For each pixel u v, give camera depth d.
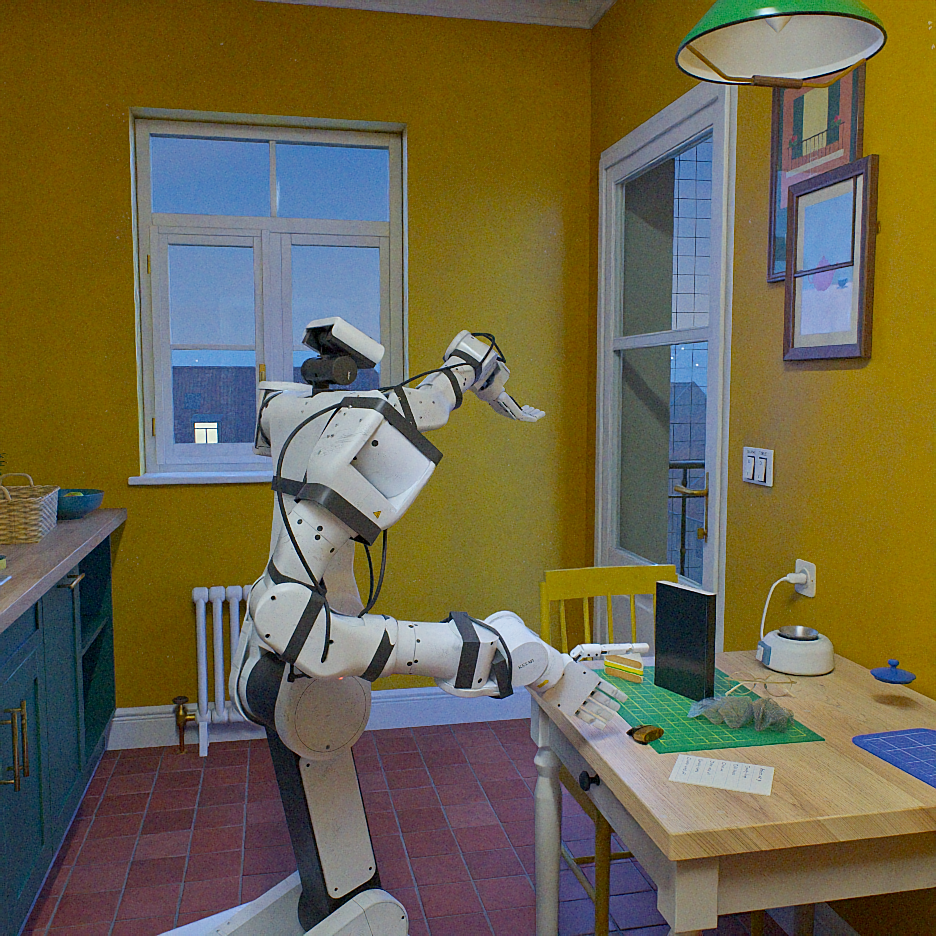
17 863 2.102
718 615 2.693
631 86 3.263
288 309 3.660
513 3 3.543
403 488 1.327
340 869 1.548
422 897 2.489
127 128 3.328
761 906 1.339
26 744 2.005
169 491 3.469
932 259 1.796
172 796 3.099
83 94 3.288
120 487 3.431
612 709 1.562
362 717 1.489
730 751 1.537
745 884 1.331
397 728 3.715
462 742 3.572
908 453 1.874
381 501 1.290
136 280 3.443
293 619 1.238
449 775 3.269
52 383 3.351
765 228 2.399
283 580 1.244
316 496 1.248
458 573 3.733
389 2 3.457
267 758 3.416
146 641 3.500
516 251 3.666
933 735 1.601
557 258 3.704
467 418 3.684
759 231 2.428
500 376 2.196
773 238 2.341
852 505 2.059
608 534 3.575
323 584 1.289
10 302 3.298
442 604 3.730
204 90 3.371
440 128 3.561
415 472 1.323
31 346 3.325
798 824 1.294
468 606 3.754
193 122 3.519
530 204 3.661
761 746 1.558
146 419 3.577
